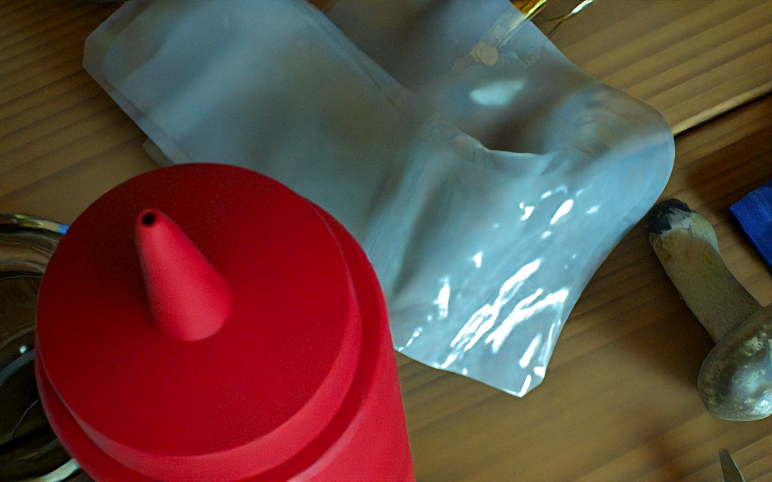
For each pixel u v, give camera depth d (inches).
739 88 17.27
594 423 16.06
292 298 9.21
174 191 9.48
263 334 9.14
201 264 8.63
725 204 16.82
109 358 9.13
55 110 17.43
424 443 16.05
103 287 9.28
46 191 17.11
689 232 15.98
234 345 9.11
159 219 8.03
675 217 16.07
